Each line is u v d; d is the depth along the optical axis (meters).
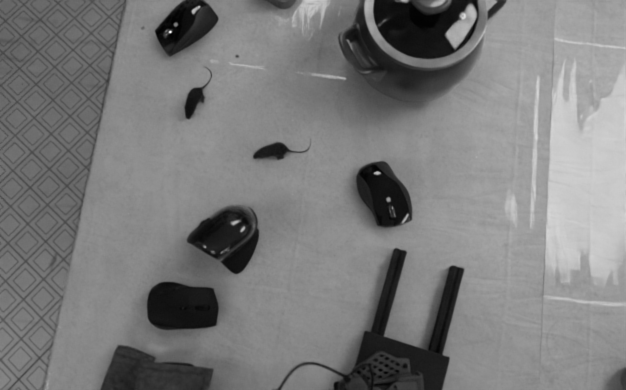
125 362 0.900
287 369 0.914
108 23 1.842
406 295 0.938
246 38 1.030
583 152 0.988
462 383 0.910
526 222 0.963
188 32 0.989
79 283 0.940
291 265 0.947
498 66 1.020
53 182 1.734
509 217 0.965
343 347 0.921
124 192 0.972
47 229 1.705
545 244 0.953
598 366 0.916
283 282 0.942
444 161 0.984
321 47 1.027
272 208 0.967
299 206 0.968
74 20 1.843
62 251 1.692
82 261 0.948
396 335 0.925
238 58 1.022
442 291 0.939
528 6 1.044
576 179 0.978
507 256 0.951
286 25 1.036
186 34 0.989
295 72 1.017
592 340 0.924
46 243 1.696
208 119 0.999
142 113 1.001
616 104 1.006
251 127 0.996
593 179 0.978
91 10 1.851
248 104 1.005
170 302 0.893
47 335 1.642
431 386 0.883
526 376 0.912
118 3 1.856
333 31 1.033
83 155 1.752
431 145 0.990
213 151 0.987
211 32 1.032
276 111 1.002
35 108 1.782
